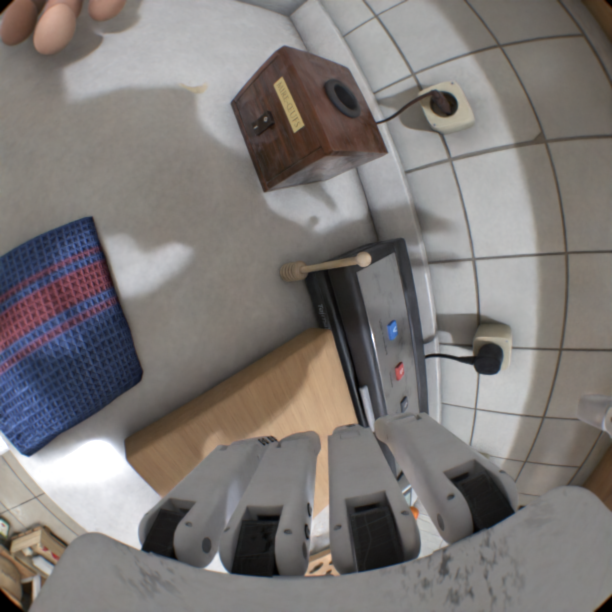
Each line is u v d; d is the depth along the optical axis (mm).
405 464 51
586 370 196
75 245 121
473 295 328
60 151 104
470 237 302
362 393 272
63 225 112
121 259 159
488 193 254
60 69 67
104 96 118
